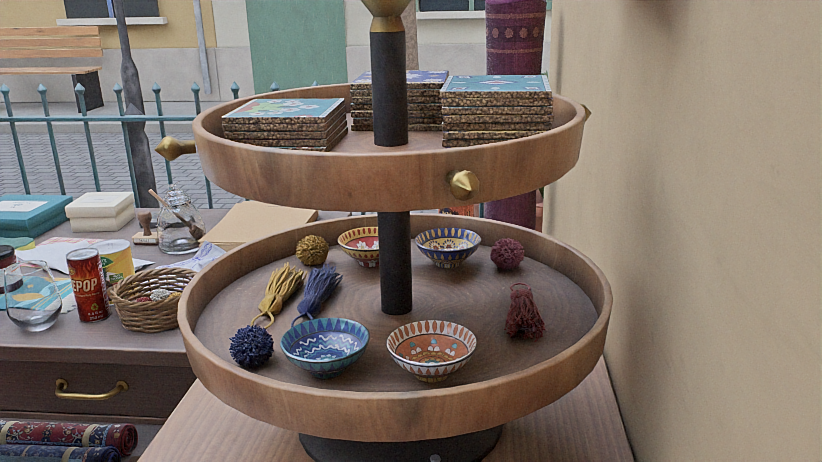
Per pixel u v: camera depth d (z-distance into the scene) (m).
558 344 0.635
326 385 0.581
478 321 0.681
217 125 0.664
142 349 1.137
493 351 0.626
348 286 0.764
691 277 0.520
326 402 0.514
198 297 0.708
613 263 0.840
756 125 0.398
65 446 1.819
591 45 1.047
